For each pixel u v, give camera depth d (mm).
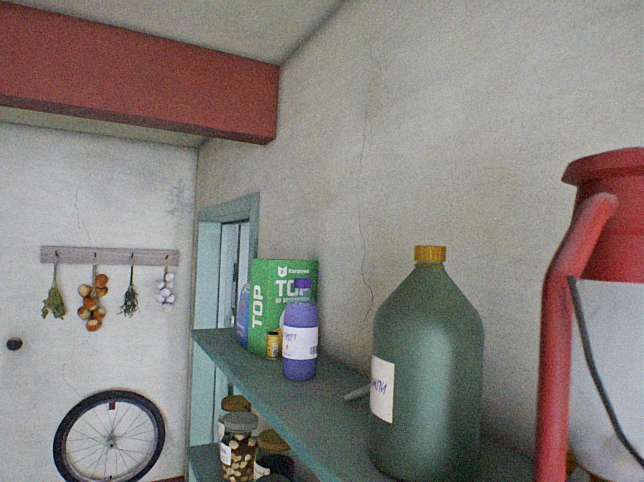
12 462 1833
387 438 387
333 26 892
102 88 966
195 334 998
